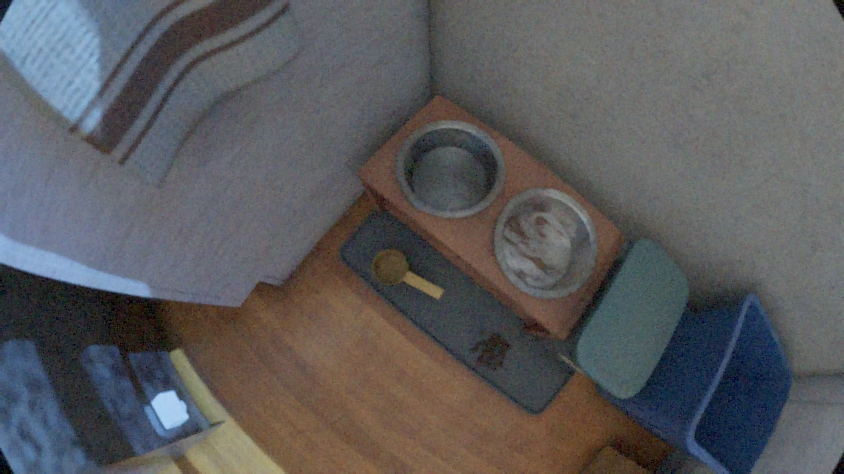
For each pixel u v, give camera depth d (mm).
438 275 643
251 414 575
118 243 219
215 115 256
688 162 287
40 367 138
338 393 590
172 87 148
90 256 184
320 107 391
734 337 245
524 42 347
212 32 138
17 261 79
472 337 608
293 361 609
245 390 591
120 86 102
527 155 485
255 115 305
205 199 318
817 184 105
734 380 375
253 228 443
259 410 578
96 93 87
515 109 486
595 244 441
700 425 396
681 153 288
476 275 584
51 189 110
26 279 174
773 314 256
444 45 461
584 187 516
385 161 491
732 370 374
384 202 627
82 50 60
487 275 440
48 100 53
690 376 299
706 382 256
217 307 643
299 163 440
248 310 639
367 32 348
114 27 73
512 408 569
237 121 288
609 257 438
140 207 230
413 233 666
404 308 628
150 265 282
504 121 537
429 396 584
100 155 153
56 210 123
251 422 570
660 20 180
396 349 612
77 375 223
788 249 187
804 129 97
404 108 580
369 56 390
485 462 538
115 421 250
